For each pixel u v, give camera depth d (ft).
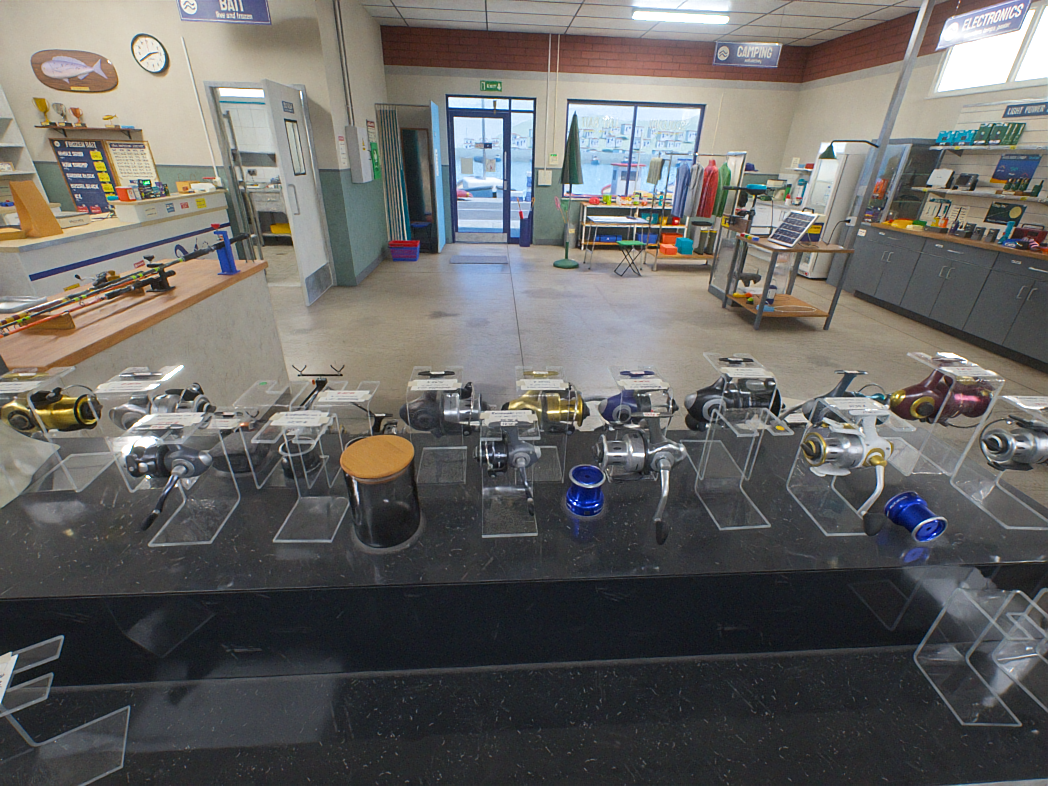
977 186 16.272
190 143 16.408
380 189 23.182
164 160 16.591
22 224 10.443
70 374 5.118
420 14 21.269
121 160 16.477
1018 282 13.343
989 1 15.923
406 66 24.156
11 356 4.951
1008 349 13.818
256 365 9.091
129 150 16.356
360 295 17.845
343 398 2.460
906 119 19.160
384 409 10.102
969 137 15.877
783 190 26.477
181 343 6.927
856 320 16.752
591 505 2.497
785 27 21.501
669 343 14.162
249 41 15.221
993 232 14.381
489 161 26.746
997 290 13.902
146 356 6.232
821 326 16.031
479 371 11.981
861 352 13.933
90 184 16.751
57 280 10.544
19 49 14.925
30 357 4.942
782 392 11.381
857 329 15.849
